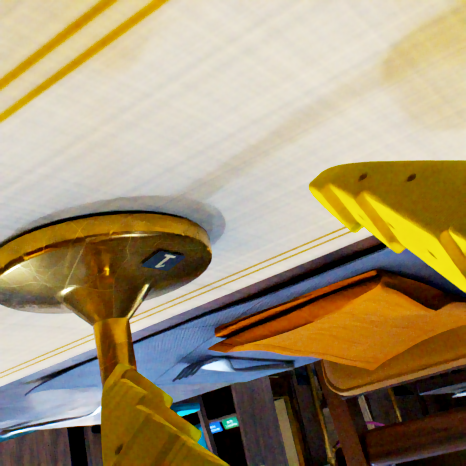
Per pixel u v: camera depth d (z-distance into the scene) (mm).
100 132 189
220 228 282
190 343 485
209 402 4955
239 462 4717
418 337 602
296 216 288
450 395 8363
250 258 329
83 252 240
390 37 176
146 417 97
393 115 219
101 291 259
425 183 91
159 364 537
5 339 373
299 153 230
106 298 261
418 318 536
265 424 4464
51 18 141
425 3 165
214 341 497
